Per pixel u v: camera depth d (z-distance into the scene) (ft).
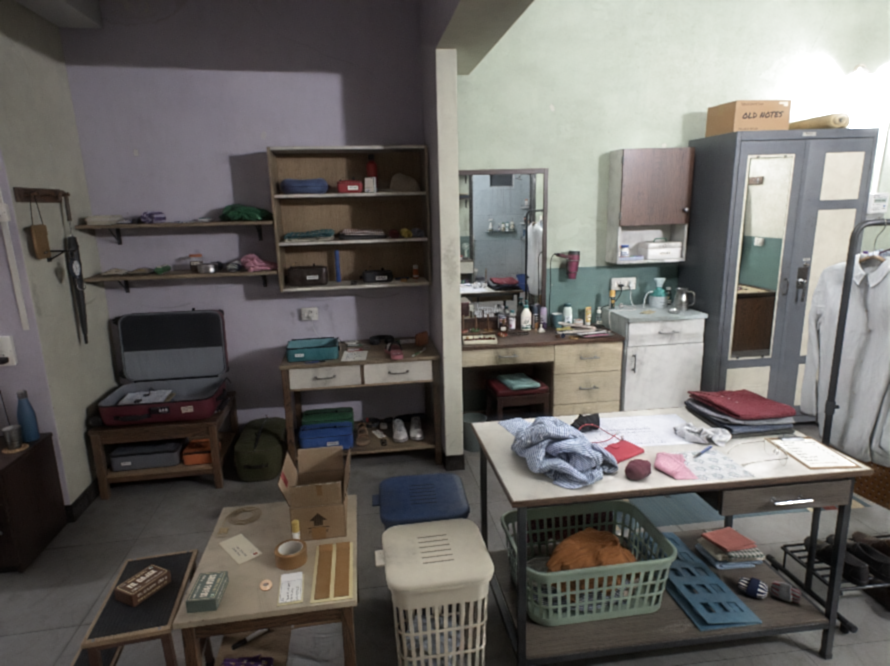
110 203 11.505
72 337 10.443
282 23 11.233
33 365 9.487
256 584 5.914
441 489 7.394
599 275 13.318
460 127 12.136
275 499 10.654
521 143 12.392
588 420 7.243
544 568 7.193
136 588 5.761
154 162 11.452
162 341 11.836
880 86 13.272
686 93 12.669
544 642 6.381
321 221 12.128
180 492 11.035
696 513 9.816
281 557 6.089
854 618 7.422
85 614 7.843
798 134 11.404
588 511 7.758
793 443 6.785
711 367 12.449
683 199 12.506
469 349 11.677
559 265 13.125
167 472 10.949
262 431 11.747
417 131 12.029
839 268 7.239
